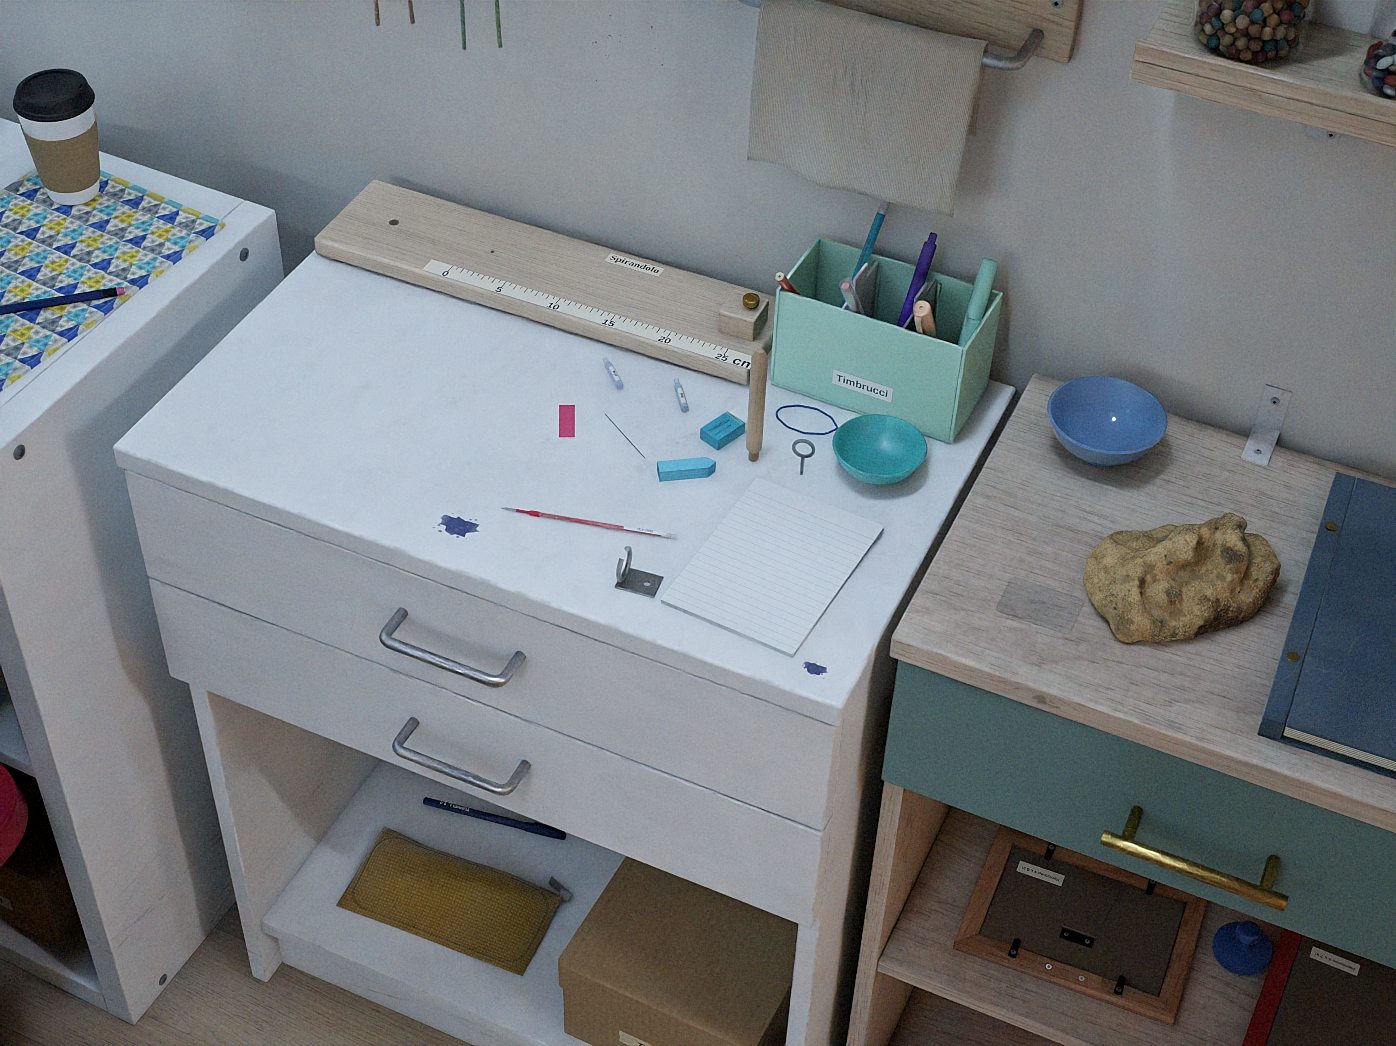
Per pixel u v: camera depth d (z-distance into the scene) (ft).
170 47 5.950
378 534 4.866
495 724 5.133
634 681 4.778
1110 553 4.655
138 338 5.396
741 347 5.317
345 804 6.909
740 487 5.022
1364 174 4.593
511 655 4.919
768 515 4.929
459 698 5.129
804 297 5.075
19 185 5.823
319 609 5.143
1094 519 4.878
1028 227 5.070
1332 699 4.401
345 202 6.048
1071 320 5.194
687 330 5.362
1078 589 4.705
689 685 4.699
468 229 5.661
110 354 5.308
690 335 5.347
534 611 4.760
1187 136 4.722
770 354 5.403
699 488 5.015
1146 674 4.519
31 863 6.496
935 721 4.730
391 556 4.862
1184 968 5.510
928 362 5.020
